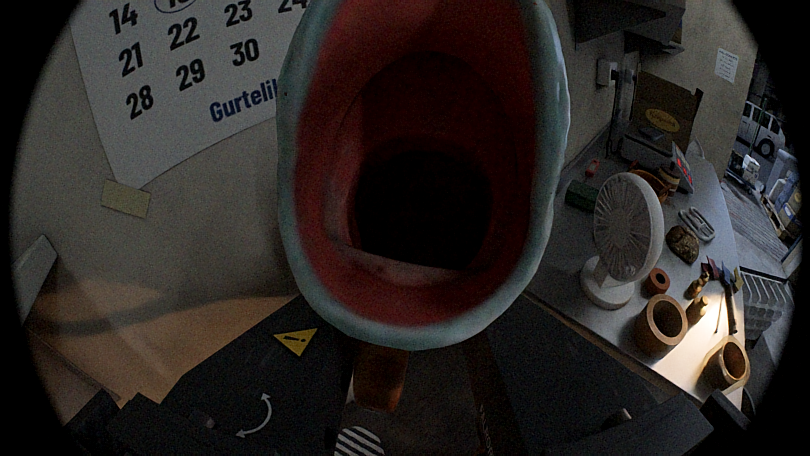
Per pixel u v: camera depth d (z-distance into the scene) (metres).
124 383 0.134
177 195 0.145
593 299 0.401
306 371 0.054
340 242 0.096
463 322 0.066
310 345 0.063
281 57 0.154
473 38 0.056
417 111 0.118
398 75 0.101
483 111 0.105
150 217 0.134
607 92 0.780
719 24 0.637
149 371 0.157
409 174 0.196
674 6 0.176
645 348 0.299
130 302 0.135
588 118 0.677
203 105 0.134
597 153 0.817
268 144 0.180
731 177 2.091
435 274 0.092
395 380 0.078
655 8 0.239
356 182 0.118
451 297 0.081
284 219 0.073
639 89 0.807
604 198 0.384
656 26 0.393
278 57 0.153
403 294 0.085
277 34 0.143
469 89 0.105
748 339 0.640
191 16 0.096
